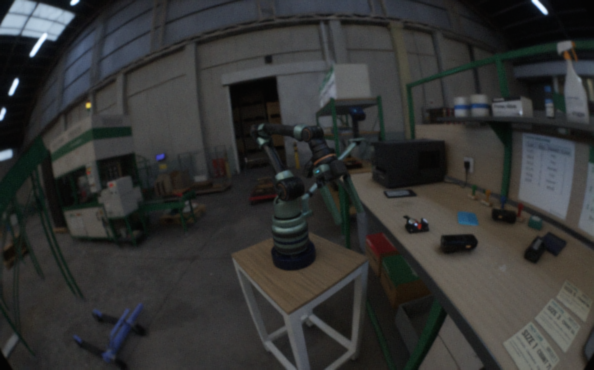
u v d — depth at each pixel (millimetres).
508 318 212
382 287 1304
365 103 2123
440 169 1140
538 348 94
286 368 851
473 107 689
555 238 311
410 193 1024
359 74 2087
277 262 751
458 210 743
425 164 1130
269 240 990
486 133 764
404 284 1027
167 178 5710
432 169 1139
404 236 648
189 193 3048
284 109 7810
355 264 721
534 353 94
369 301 1219
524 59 5761
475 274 378
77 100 6645
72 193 2366
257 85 11310
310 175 604
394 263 1225
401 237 646
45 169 2746
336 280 651
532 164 486
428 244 570
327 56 7108
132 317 1151
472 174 928
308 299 581
